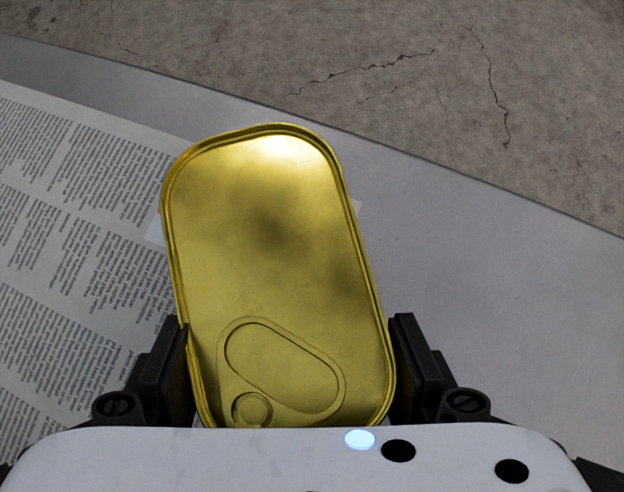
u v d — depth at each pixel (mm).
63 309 238
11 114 275
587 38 1334
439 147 1244
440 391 123
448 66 1314
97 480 73
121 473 75
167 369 128
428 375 124
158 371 125
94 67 281
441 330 228
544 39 1335
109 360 230
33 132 269
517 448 81
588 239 237
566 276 232
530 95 1280
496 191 247
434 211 245
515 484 73
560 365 220
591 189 1194
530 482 73
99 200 254
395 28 1358
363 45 1344
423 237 242
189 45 1373
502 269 235
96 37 1406
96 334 234
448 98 1284
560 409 214
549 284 232
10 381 228
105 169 259
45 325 236
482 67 1310
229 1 1415
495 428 86
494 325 228
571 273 233
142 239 247
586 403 214
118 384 227
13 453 218
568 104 1268
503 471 75
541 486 72
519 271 234
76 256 246
